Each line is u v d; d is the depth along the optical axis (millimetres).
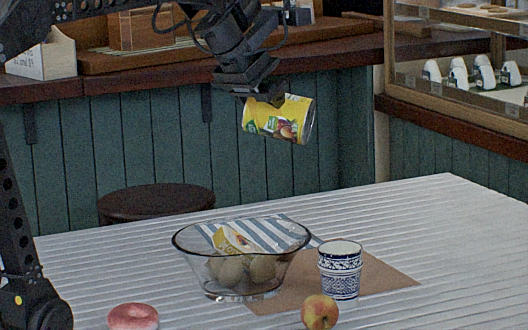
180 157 3489
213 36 1712
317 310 1745
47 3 1401
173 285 2015
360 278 2008
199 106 3478
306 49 3463
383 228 2294
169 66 3244
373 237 2242
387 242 2213
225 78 1768
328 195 2560
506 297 1896
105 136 3381
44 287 1447
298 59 3332
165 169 3478
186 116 3468
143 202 2968
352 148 3597
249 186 3600
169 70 3185
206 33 1717
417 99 3239
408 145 3393
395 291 1939
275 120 1784
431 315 1825
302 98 1798
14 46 1329
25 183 3316
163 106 3432
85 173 3381
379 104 3426
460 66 3341
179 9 3577
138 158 3436
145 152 3441
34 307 1434
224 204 3580
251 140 3570
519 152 2761
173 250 2211
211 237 1989
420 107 3221
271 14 1789
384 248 2171
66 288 2022
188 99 3459
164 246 2239
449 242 2187
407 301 1890
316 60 3356
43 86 3055
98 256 2194
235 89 1769
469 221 2327
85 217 3410
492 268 2031
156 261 2150
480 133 2916
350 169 3631
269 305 1897
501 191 2950
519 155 2763
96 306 1928
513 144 2781
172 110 3446
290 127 1781
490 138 2875
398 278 1999
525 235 2209
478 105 2989
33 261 1426
